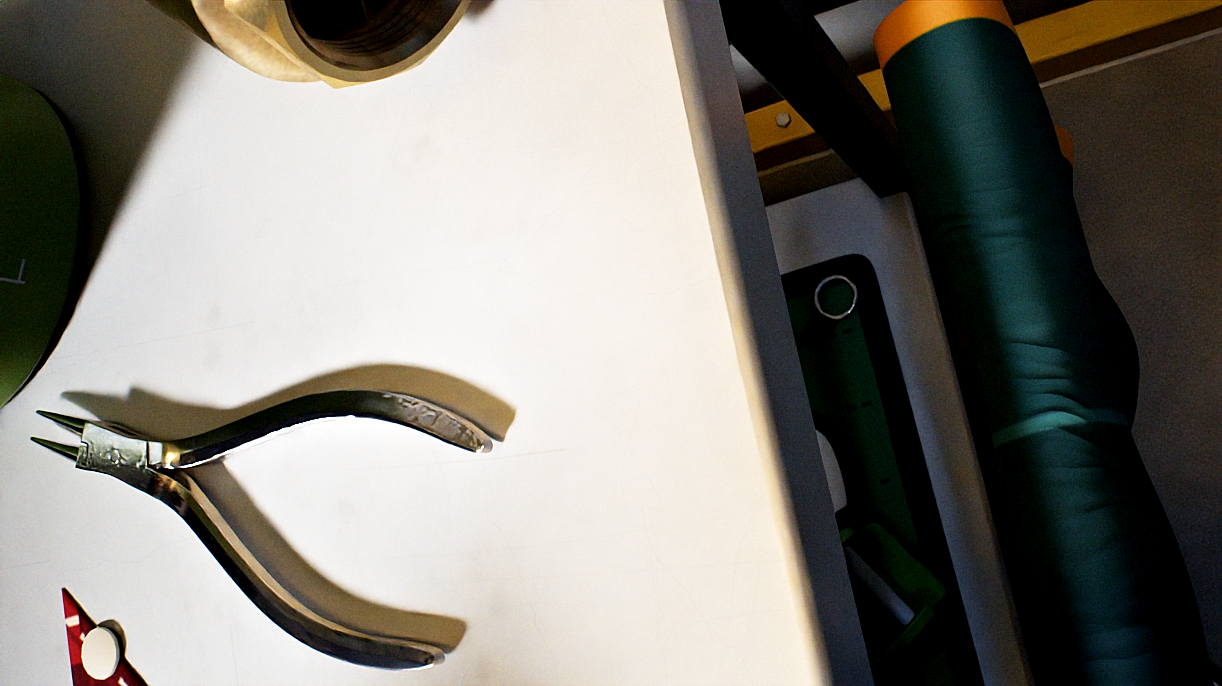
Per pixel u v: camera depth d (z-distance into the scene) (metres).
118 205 0.264
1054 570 0.238
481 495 0.222
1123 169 0.996
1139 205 0.987
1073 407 0.235
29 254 0.248
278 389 0.241
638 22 0.231
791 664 0.200
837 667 0.205
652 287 0.220
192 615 0.237
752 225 0.236
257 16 0.193
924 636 0.631
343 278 0.241
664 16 0.230
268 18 0.192
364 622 0.225
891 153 0.653
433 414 0.222
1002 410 0.251
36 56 0.283
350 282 0.240
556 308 0.225
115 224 0.264
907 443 0.702
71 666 0.244
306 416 0.230
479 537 0.221
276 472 0.237
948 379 0.704
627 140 0.227
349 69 0.214
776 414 0.214
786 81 0.513
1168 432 0.947
